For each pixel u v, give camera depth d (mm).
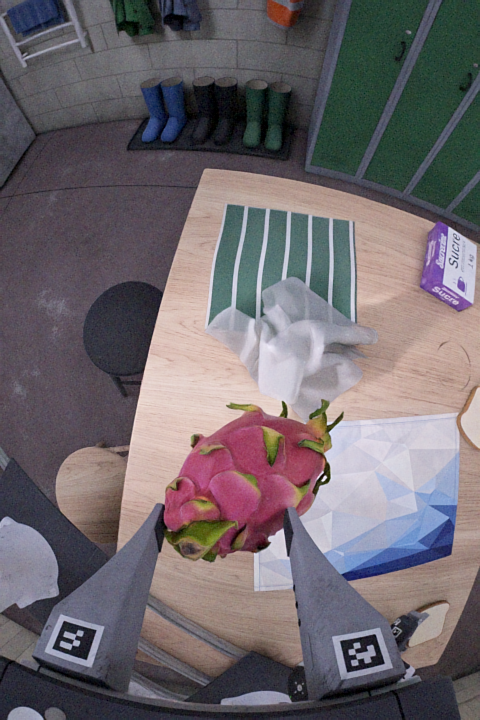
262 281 565
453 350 551
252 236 580
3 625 981
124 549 108
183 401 532
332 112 1012
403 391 538
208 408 531
